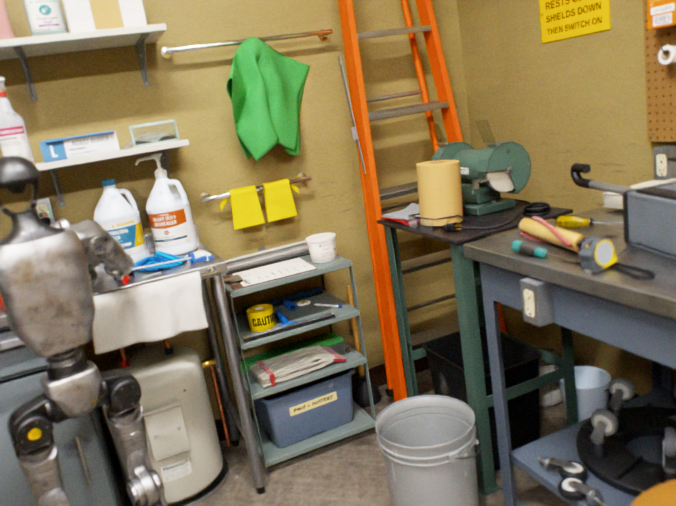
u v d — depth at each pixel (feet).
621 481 5.390
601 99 6.977
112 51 7.286
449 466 5.680
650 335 4.066
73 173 7.331
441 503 5.762
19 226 4.739
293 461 7.835
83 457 6.228
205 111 7.819
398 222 7.101
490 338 5.849
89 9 6.345
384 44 8.637
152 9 7.385
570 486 5.410
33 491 5.147
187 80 7.673
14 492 6.155
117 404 5.335
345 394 8.038
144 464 5.720
